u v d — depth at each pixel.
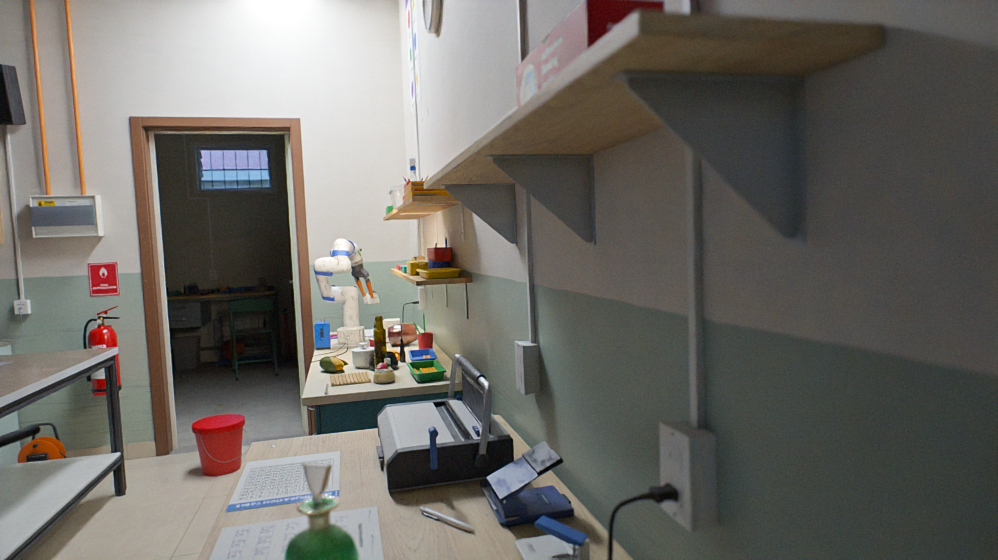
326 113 3.874
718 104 0.562
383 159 3.977
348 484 1.282
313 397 2.012
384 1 3.922
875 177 0.502
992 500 0.424
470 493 1.212
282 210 7.001
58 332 3.576
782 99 0.579
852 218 0.527
